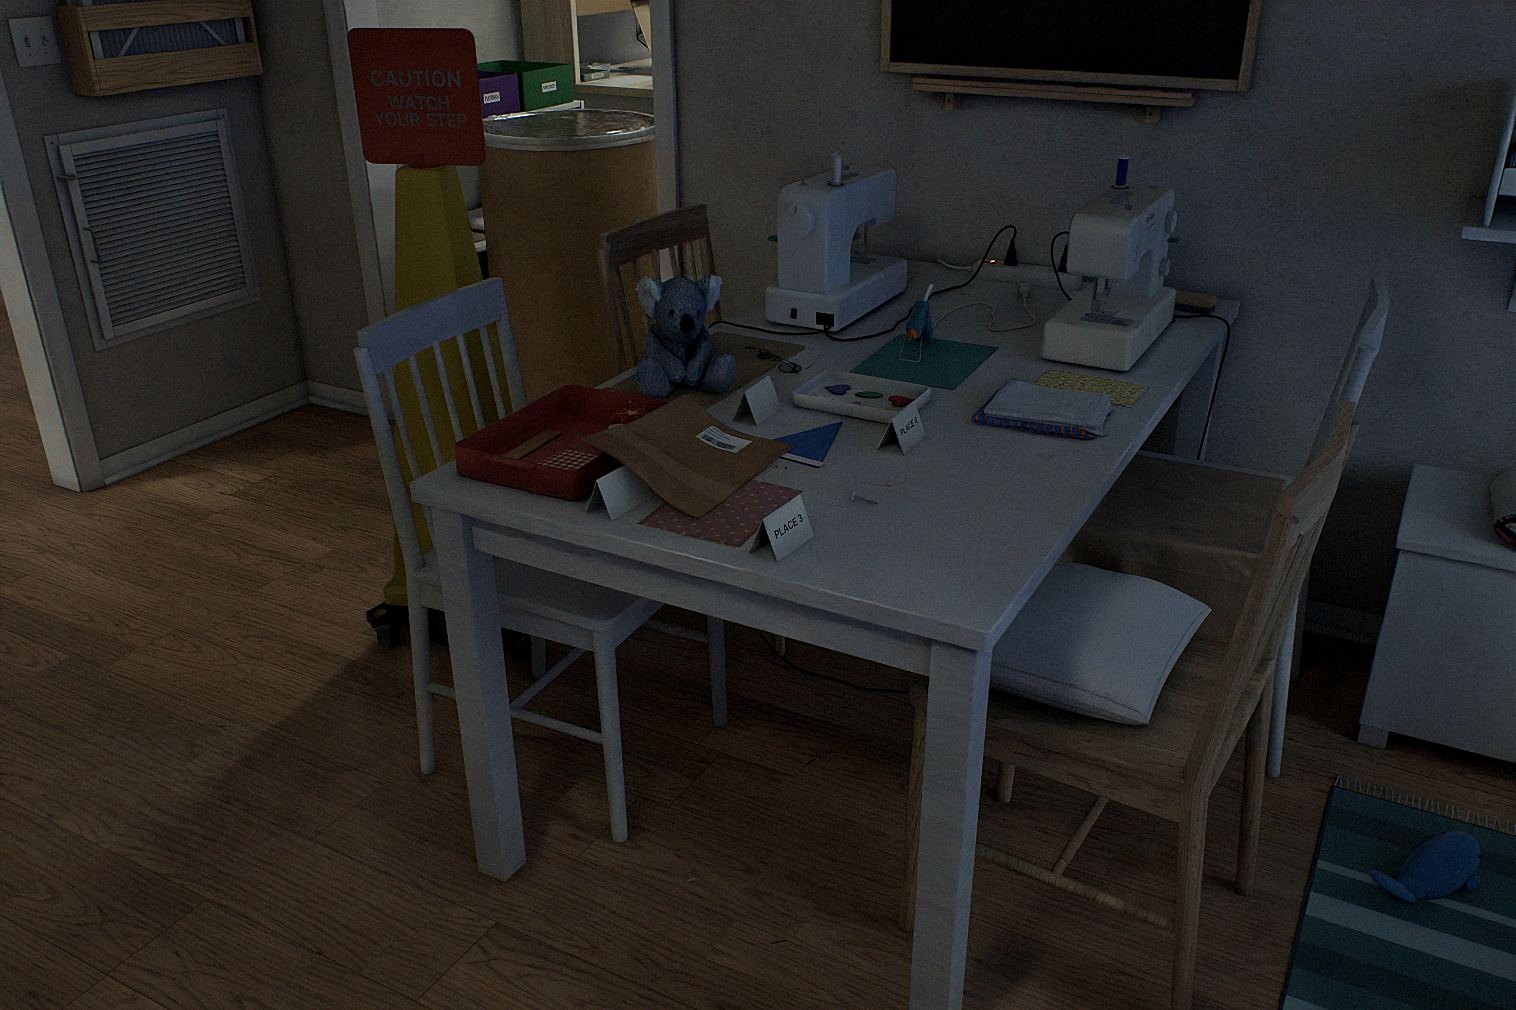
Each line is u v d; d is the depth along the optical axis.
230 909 2.124
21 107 3.279
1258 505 2.448
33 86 3.295
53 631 2.947
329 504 3.563
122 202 3.566
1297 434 2.769
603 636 2.089
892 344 2.441
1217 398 2.824
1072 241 2.243
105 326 3.589
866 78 2.936
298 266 4.105
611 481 1.764
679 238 2.917
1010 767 2.323
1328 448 1.612
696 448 1.953
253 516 3.496
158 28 3.499
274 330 4.135
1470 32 2.340
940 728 1.592
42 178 3.365
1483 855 2.214
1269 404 2.774
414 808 2.358
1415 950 2.015
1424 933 2.048
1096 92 2.632
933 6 2.779
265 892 2.160
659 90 3.199
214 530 3.419
